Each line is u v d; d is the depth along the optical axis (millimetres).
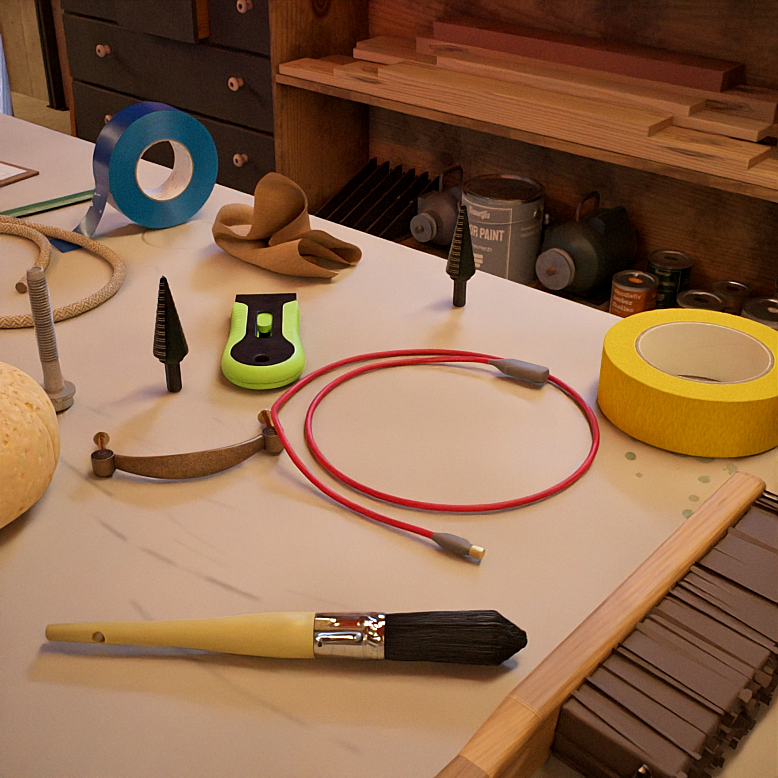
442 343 749
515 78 2093
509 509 582
